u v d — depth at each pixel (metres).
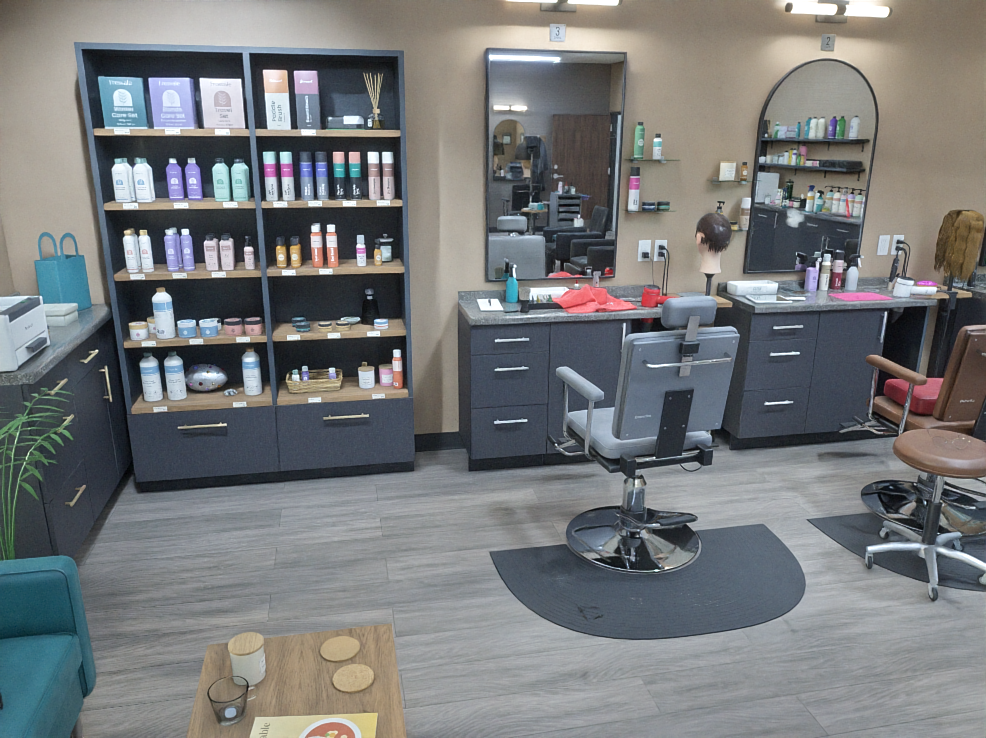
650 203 4.039
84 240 3.629
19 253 3.589
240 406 3.689
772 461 4.186
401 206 3.647
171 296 3.773
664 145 4.067
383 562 3.175
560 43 3.807
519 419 3.924
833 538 3.374
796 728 2.296
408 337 3.781
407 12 3.624
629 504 3.285
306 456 3.832
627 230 4.164
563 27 3.784
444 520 3.524
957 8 4.175
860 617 2.829
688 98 4.019
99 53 3.328
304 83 3.422
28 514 2.780
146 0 3.394
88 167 3.542
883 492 3.770
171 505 3.647
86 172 3.546
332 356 4.025
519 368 3.805
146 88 3.485
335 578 3.058
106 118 3.291
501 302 4.043
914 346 4.366
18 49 3.349
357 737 1.686
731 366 2.909
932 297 4.334
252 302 3.860
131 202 3.400
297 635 2.037
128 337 3.609
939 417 3.258
